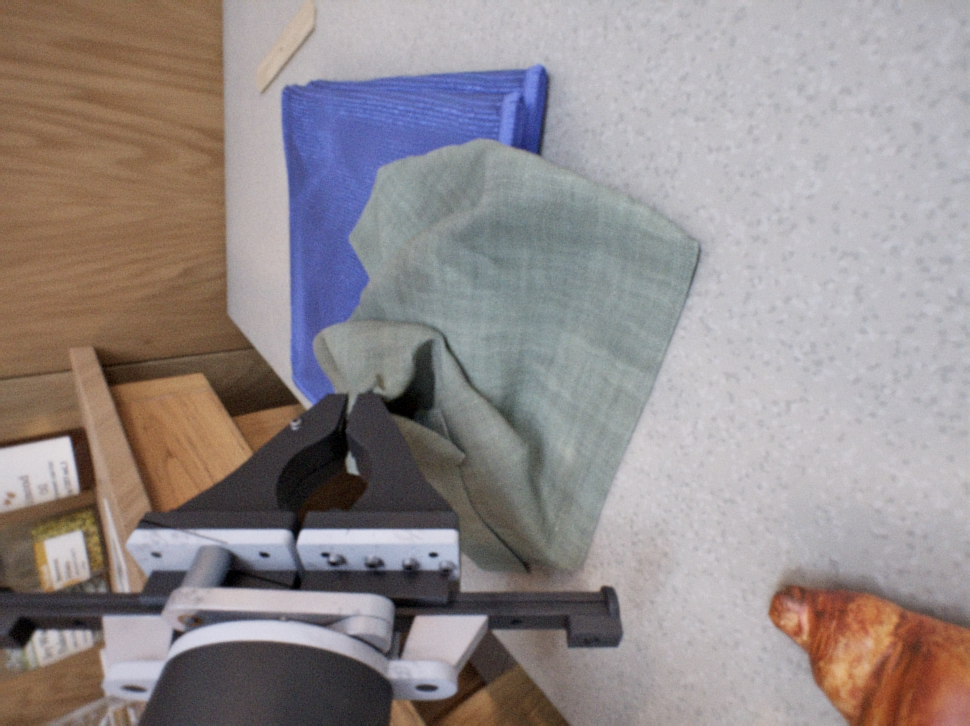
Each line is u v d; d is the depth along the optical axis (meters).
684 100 0.162
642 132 0.174
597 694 0.228
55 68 0.400
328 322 0.323
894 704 0.117
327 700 0.108
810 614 0.135
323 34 0.323
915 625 0.124
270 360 0.484
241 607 0.122
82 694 0.673
